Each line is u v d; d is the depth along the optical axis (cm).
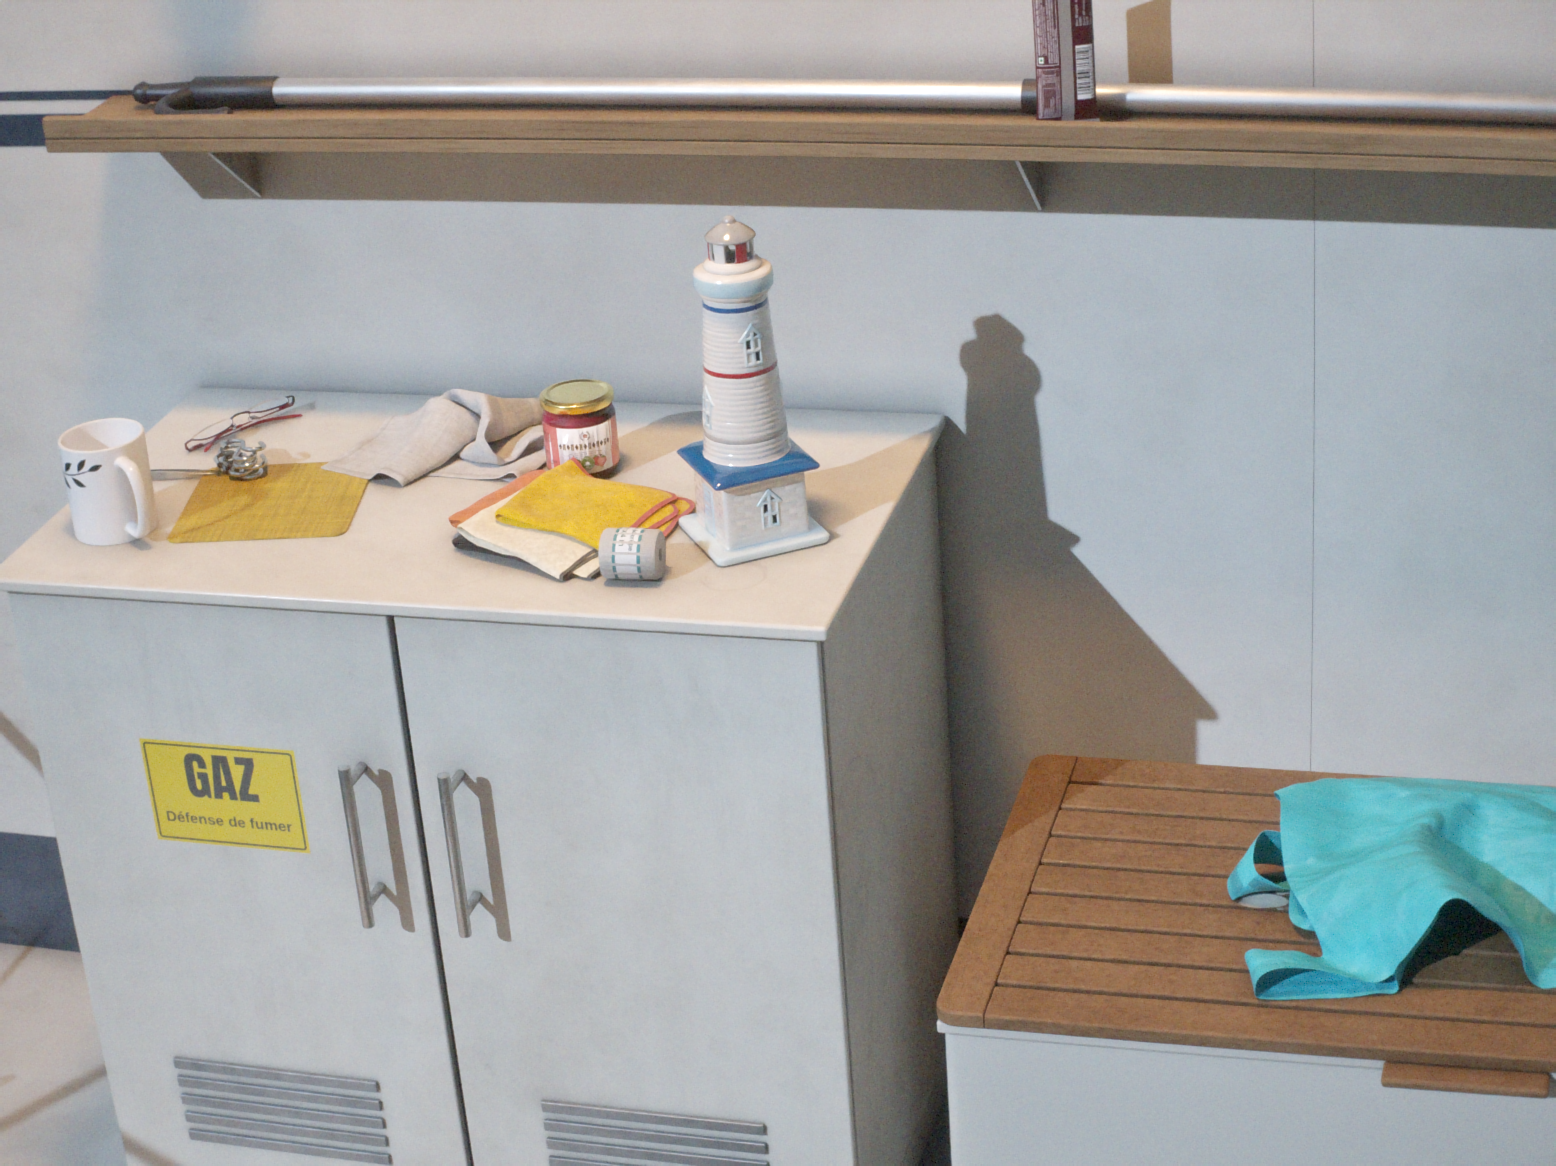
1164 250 277.8
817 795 258.9
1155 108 265.7
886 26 275.1
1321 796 268.7
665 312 293.8
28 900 349.0
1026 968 259.6
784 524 264.0
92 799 280.1
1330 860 264.4
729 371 257.7
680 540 267.6
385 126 275.7
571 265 294.1
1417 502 282.3
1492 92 258.5
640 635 256.4
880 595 273.1
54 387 316.1
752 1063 273.6
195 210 302.2
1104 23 269.6
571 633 258.1
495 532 266.2
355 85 285.0
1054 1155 259.4
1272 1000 252.3
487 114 273.4
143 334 310.3
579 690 260.5
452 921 275.3
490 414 284.6
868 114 272.7
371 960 279.8
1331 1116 250.3
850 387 292.3
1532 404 275.0
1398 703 292.1
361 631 263.6
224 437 297.3
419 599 260.0
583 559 262.6
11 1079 326.5
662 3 279.6
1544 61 260.6
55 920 349.2
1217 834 277.9
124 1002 290.5
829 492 275.1
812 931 265.4
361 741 268.9
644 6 280.2
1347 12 263.4
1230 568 290.4
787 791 259.6
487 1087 283.0
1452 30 261.6
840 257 286.5
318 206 298.4
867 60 277.0
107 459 271.3
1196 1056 251.0
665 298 293.1
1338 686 292.9
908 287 286.1
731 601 255.6
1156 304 280.4
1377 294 274.3
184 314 308.0
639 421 293.7
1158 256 278.2
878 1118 284.1
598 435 278.6
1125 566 293.2
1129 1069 253.3
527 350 299.6
